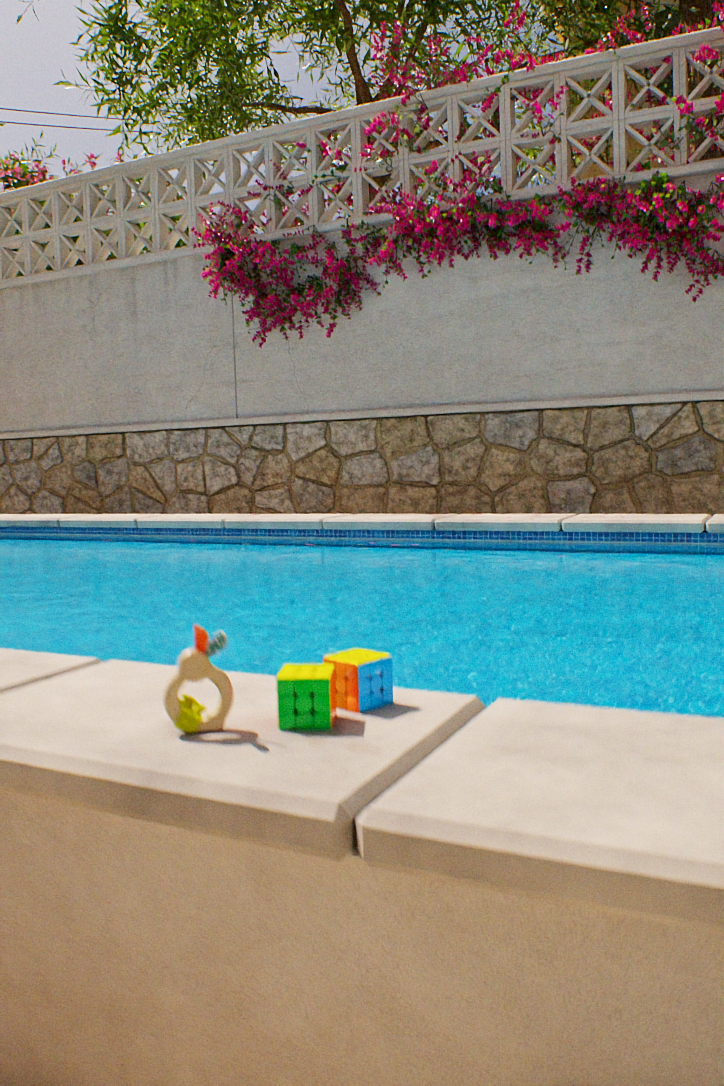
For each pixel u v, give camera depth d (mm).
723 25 3938
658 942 611
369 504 5122
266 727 903
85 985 879
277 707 888
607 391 4477
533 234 4566
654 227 4207
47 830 880
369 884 714
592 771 747
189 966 812
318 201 5172
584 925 635
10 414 6401
